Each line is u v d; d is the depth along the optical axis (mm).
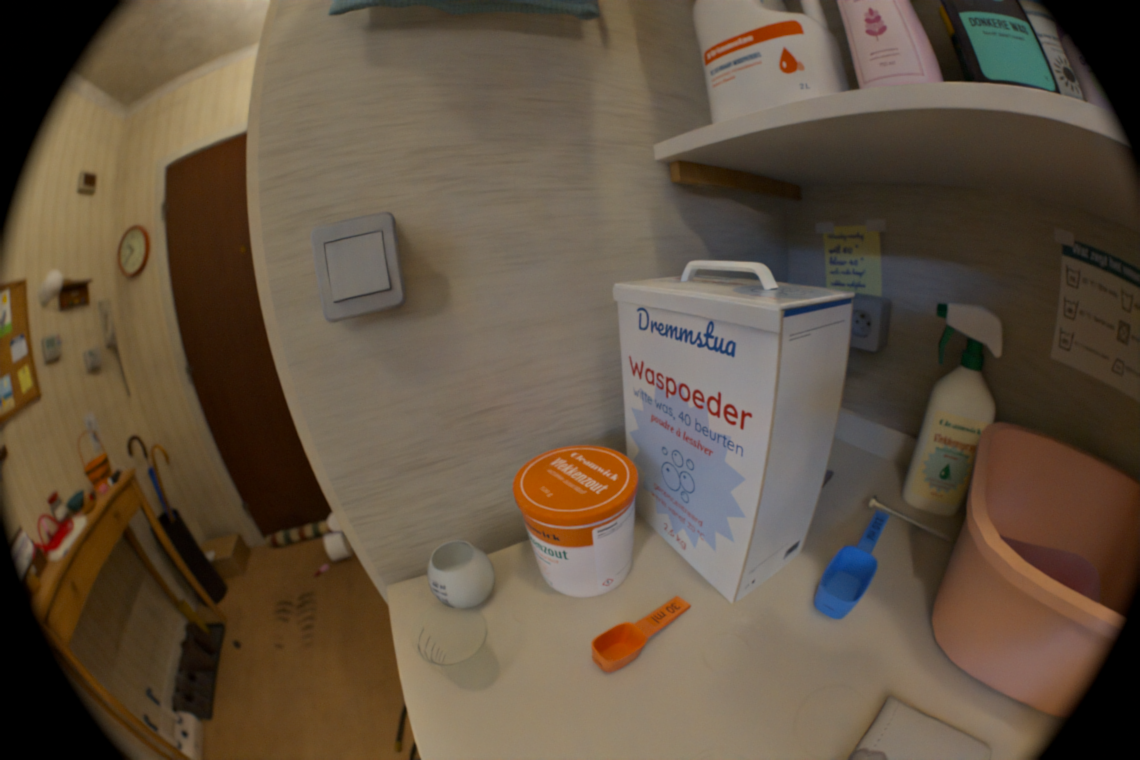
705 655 232
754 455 230
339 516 305
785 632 233
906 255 346
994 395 261
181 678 425
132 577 496
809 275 500
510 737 177
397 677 852
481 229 307
